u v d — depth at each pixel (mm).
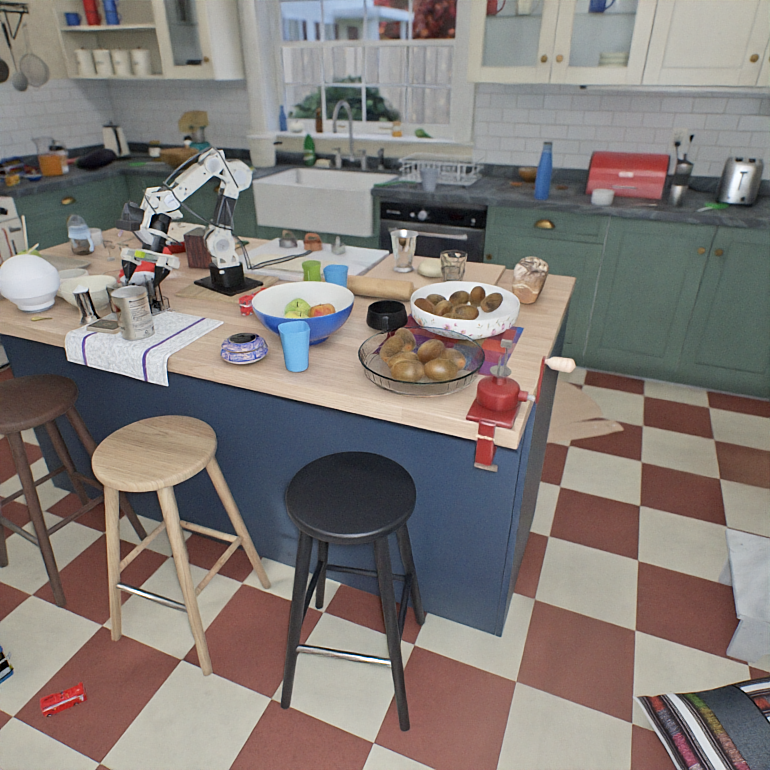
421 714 1526
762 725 1372
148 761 1424
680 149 3021
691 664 1652
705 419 2780
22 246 3141
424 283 1731
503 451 1416
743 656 1655
